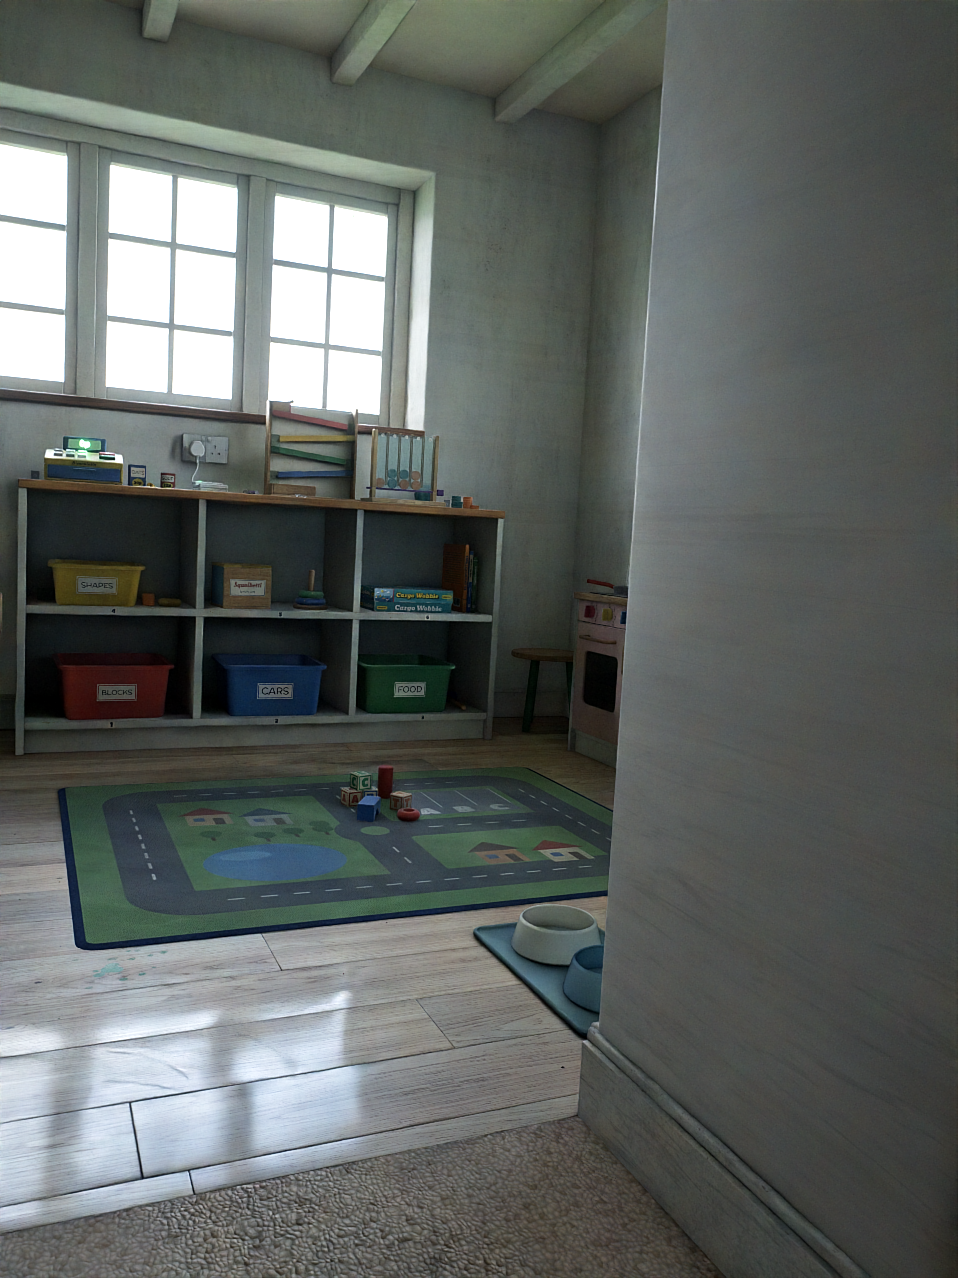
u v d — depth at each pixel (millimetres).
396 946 1671
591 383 3854
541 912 1747
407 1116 1184
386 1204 1025
